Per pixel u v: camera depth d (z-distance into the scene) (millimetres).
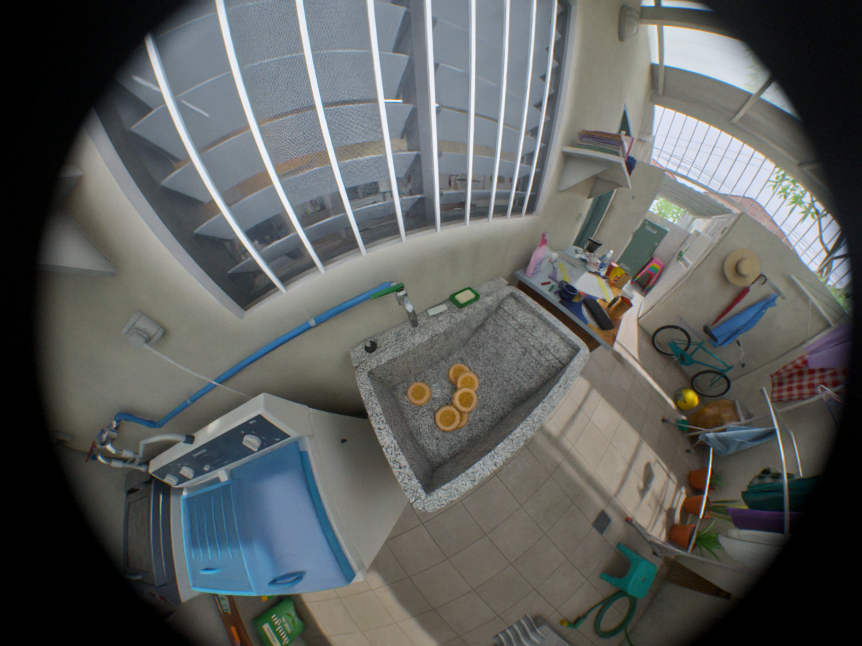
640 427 694
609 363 1147
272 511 133
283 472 209
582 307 599
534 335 576
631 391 919
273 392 396
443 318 590
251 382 312
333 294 354
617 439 705
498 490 671
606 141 225
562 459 730
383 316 514
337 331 435
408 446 384
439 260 489
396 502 406
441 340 599
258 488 158
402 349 507
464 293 637
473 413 581
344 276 343
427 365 693
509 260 727
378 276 403
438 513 596
